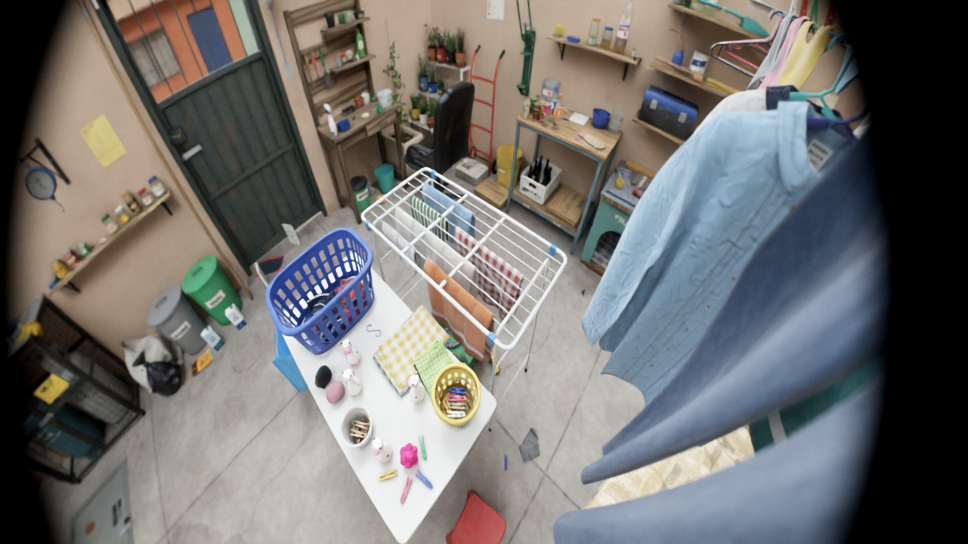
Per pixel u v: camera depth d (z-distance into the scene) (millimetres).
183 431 1652
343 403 1030
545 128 2042
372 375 1093
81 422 1391
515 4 2135
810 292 243
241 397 1810
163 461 1522
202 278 1856
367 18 2146
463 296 1073
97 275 1400
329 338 1117
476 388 941
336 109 2499
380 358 1107
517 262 2426
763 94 395
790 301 276
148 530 1269
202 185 1906
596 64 1933
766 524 170
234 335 2120
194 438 1629
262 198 2388
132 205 1416
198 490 1441
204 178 1905
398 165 3115
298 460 1578
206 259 1978
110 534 1209
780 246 280
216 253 2131
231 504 1414
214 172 1959
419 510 824
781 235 273
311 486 1496
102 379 1462
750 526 185
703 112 1531
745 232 418
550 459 1535
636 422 660
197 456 1561
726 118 373
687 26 1364
